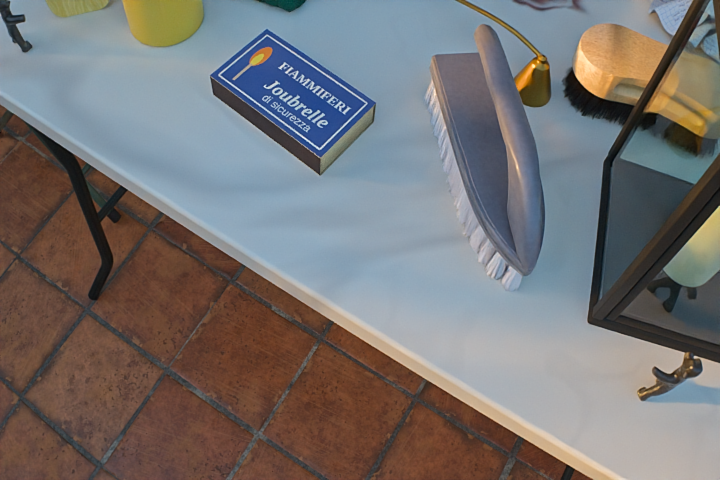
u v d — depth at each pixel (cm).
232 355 119.1
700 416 41.3
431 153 50.0
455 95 47.1
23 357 116.4
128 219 130.8
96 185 134.1
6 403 112.1
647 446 40.4
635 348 43.5
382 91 52.6
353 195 48.0
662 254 35.1
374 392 117.2
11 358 116.1
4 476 106.0
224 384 116.5
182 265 126.7
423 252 46.1
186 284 125.0
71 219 130.1
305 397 116.3
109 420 112.2
